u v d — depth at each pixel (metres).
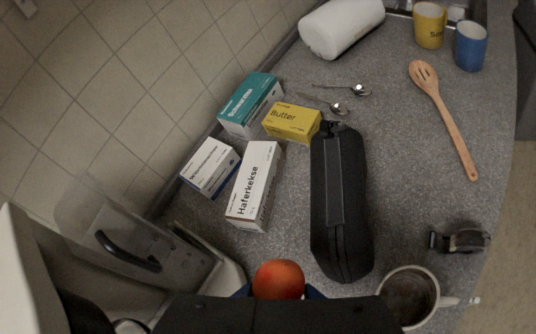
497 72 0.475
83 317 0.191
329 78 0.627
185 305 0.152
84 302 0.218
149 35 0.444
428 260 0.370
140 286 0.382
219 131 0.647
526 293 0.803
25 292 0.144
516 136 1.142
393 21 0.665
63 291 0.203
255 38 0.647
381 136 0.507
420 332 0.317
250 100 0.581
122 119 0.465
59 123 0.370
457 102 0.481
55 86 0.344
